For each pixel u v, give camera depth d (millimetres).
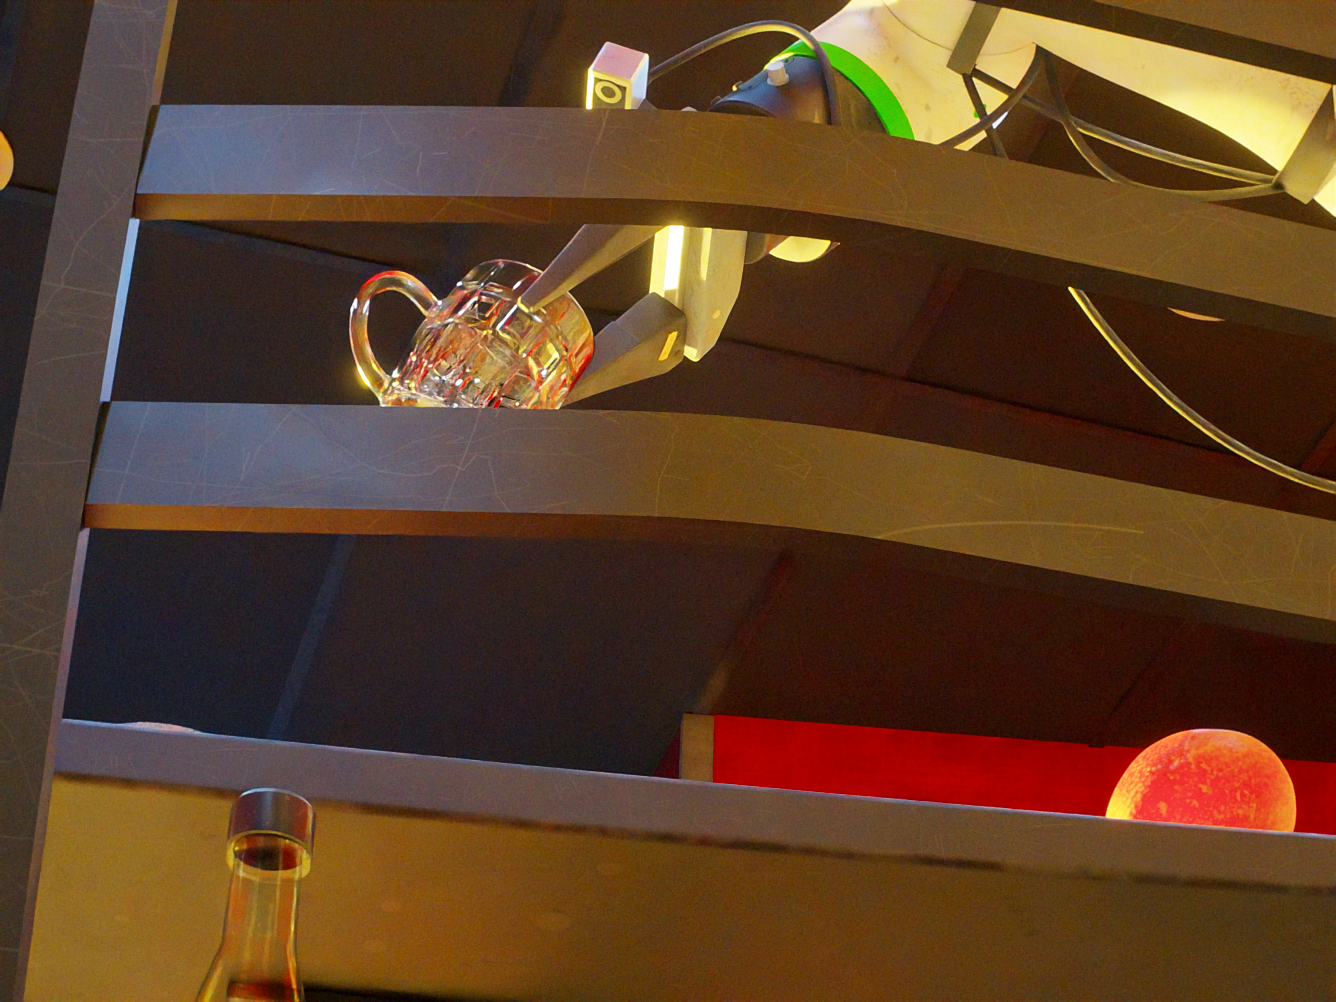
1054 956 1172
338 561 4392
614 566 4389
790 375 4039
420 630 4532
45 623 729
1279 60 853
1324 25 859
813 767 4647
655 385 4063
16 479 745
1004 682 4595
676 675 4606
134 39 810
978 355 3995
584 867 1128
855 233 794
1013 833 1129
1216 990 1192
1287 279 817
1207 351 3972
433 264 3886
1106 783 4684
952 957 1175
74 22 3554
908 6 1629
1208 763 1188
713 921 1157
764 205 787
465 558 4385
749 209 788
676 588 4428
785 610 4462
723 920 1156
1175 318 3922
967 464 768
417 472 751
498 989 1206
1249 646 4502
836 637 4513
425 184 789
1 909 694
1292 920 1147
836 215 789
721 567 4384
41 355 762
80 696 4708
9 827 703
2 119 3681
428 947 1181
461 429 759
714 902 1146
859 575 4389
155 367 4062
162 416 762
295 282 3917
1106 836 1133
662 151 796
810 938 1165
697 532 748
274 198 789
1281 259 821
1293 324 816
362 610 4495
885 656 4549
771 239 1628
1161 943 1163
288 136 800
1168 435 4113
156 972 1207
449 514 745
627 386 4067
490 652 4572
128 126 797
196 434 758
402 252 3869
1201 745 1195
